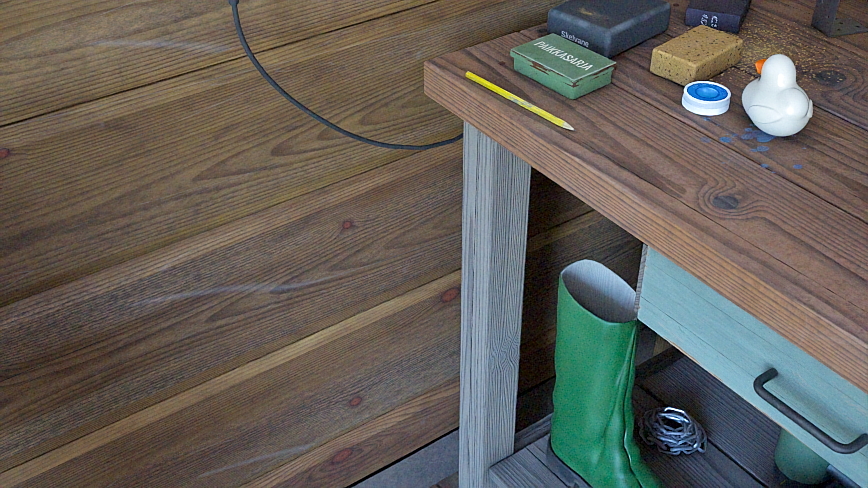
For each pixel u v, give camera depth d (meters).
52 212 1.108
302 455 1.590
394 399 1.642
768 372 0.933
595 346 1.377
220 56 1.142
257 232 1.299
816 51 1.252
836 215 0.964
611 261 1.818
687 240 0.949
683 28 1.307
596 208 1.049
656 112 1.128
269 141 1.235
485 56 1.243
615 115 1.123
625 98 1.155
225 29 1.124
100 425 1.313
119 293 1.218
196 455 1.435
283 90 1.139
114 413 1.310
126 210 1.163
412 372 1.634
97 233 1.156
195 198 1.212
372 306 1.513
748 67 1.217
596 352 1.382
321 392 1.527
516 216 1.337
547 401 1.934
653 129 1.097
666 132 1.092
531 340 1.809
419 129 1.375
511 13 1.369
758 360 0.952
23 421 1.228
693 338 1.020
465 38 1.342
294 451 1.559
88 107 1.080
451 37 1.326
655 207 0.976
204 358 1.352
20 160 1.056
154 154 1.148
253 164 1.238
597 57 1.177
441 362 1.667
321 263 1.393
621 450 1.477
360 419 1.616
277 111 1.220
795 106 1.035
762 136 1.083
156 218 1.193
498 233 1.332
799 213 0.967
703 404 1.719
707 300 0.982
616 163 1.041
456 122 1.410
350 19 1.222
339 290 1.441
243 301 1.343
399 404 1.665
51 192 1.095
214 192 1.224
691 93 1.133
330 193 1.346
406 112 1.345
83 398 1.265
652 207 0.977
